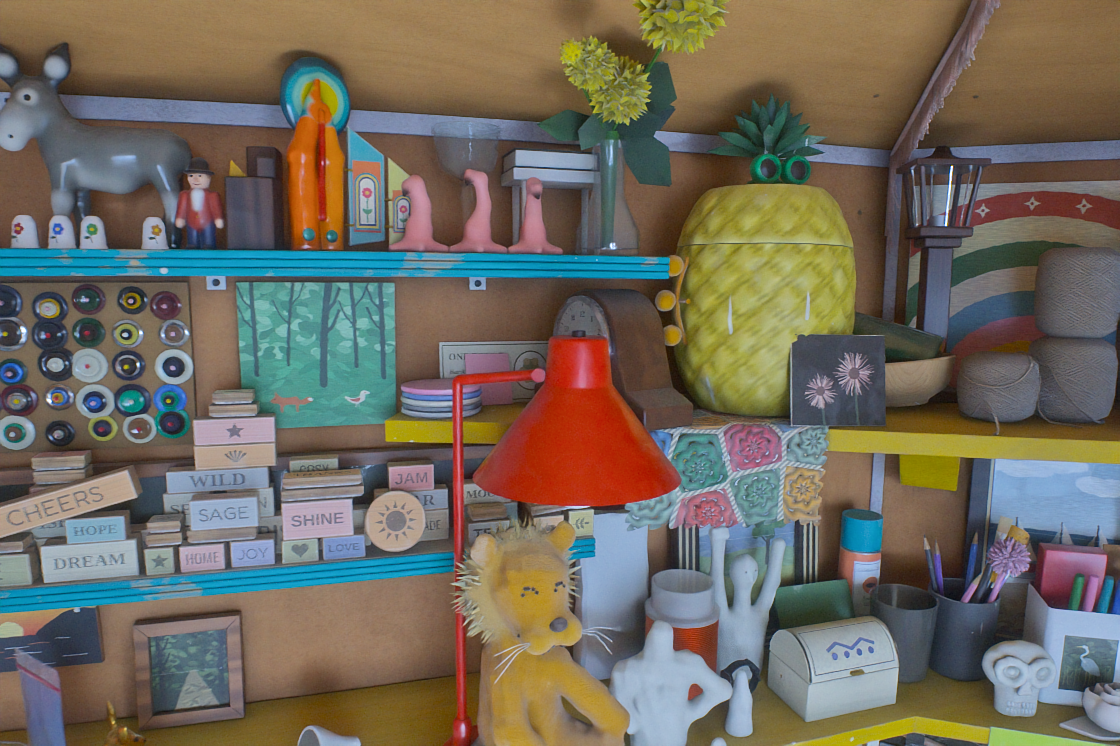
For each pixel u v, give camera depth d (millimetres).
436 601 880
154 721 767
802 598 945
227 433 728
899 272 1000
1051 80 772
